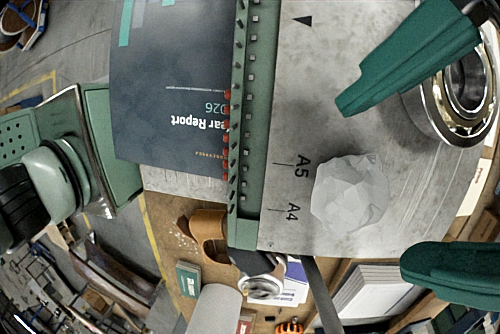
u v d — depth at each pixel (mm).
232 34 171
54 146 219
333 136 129
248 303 484
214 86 196
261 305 480
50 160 207
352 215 91
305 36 106
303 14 100
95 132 262
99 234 1885
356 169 100
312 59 111
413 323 251
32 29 796
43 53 1054
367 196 87
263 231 171
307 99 122
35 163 186
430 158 121
